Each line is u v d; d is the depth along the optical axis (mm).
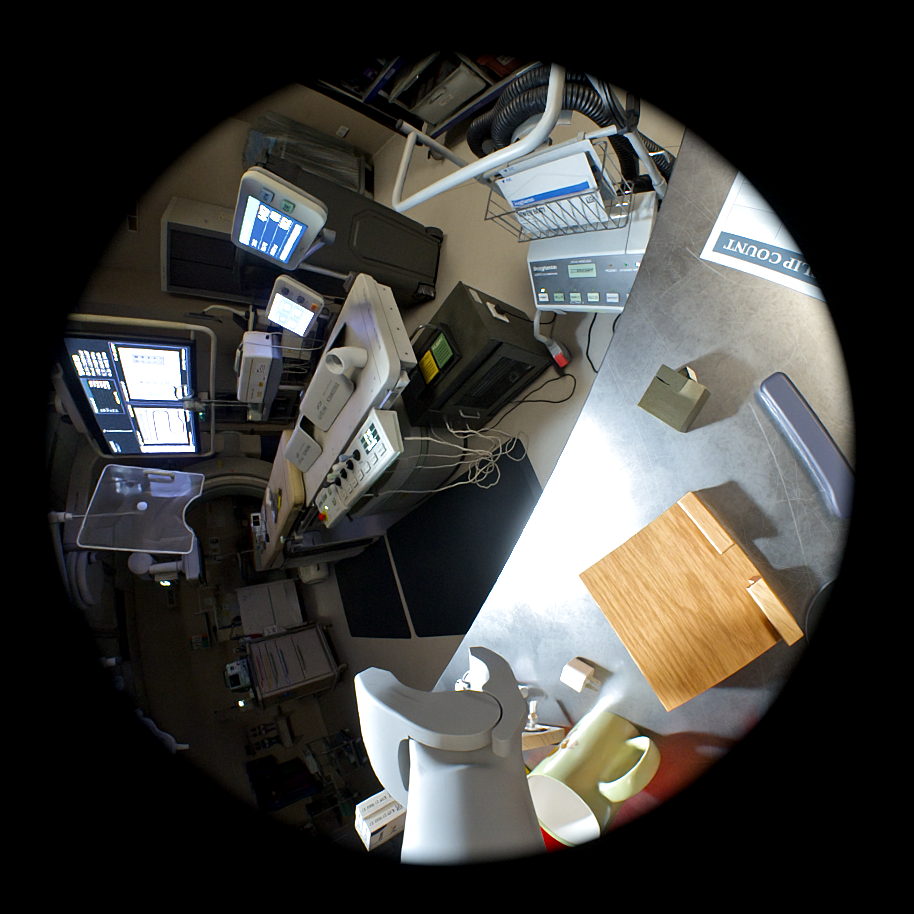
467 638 502
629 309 293
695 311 243
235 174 2550
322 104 1993
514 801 101
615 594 259
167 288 2845
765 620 187
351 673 3446
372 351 922
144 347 1393
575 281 823
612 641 311
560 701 359
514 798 103
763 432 207
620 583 259
